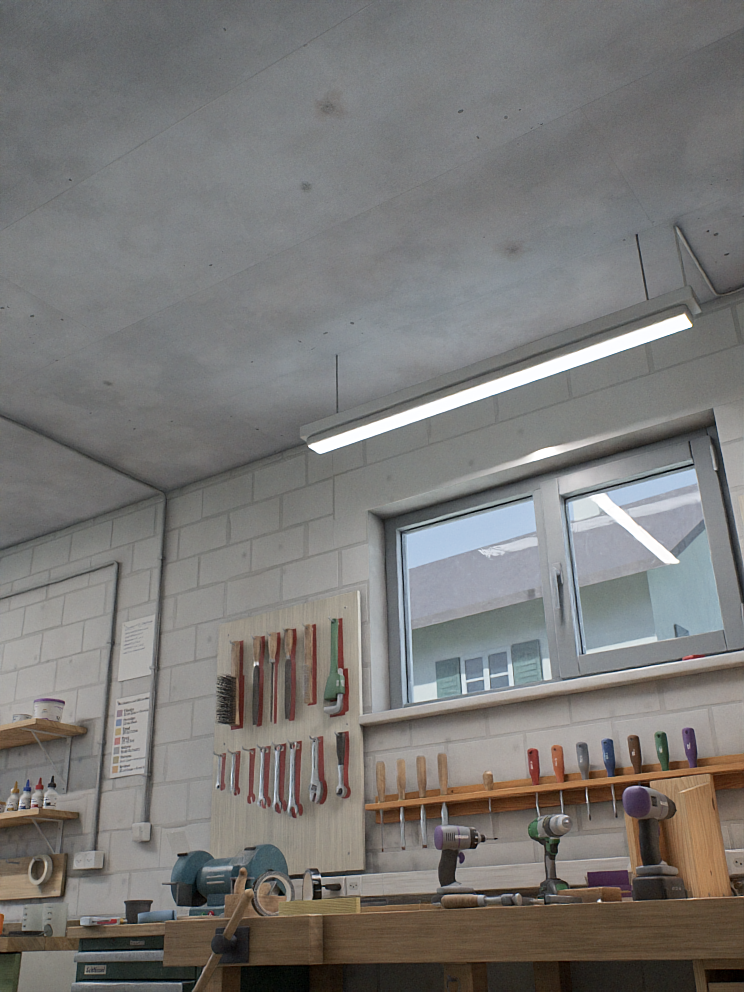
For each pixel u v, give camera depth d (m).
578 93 2.190
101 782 3.700
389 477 3.395
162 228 2.570
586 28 2.034
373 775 3.031
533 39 2.056
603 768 2.628
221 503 3.839
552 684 2.749
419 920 2.052
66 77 2.120
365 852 2.956
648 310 2.488
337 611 3.283
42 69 2.099
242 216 2.535
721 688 2.523
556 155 2.362
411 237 2.624
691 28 2.040
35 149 2.308
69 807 3.754
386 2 1.968
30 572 4.409
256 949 2.181
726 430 2.750
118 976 2.614
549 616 2.985
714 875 2.184
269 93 2.171
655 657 2.733
